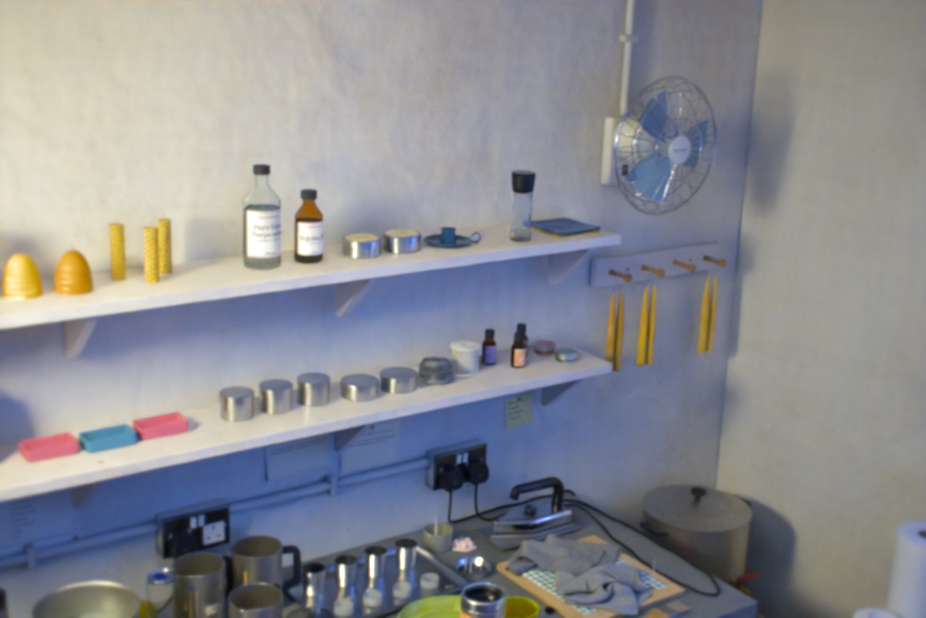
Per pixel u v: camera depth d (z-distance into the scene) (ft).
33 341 7.616
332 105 8.396
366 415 8.347
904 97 9.451
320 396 8.429
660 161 9.471
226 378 8.434
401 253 8.463
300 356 8.724
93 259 7.708
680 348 10.912
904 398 9.789
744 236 10.942
